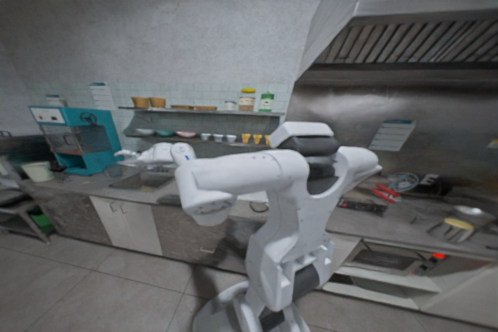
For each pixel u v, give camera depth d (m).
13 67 1.442
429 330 0.950
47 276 1.157
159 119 1.411
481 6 0.367
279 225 0.374
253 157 0.243
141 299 1.040
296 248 0.346
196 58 1.127
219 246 1.067
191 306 1.014
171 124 1.412
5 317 0.918
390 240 0.744
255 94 1.160
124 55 1.212
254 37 1.007
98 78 1.343
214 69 1.139
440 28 0.685
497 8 0.365
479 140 1.034
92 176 1.312
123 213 1.043
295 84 1.083
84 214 1.208
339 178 0.334
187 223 1.013
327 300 1.086
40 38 1.275
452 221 0.761
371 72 0.869
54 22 1.196
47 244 1.431
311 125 0.325
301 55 1.004
